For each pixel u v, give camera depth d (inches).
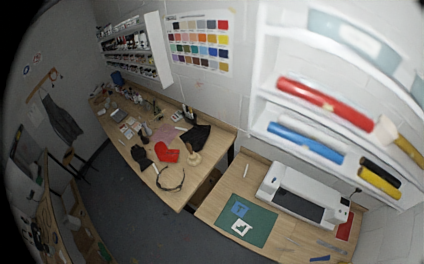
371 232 18.45
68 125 42.13
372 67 6.45
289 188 25.78
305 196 24.55
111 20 26.69
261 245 23.91
